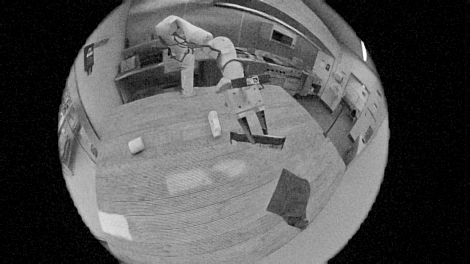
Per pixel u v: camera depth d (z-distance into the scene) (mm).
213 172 574
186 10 1171
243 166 614
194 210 438
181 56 686
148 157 564
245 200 495
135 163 522
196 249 306
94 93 613
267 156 671
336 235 97
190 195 481
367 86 1077
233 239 361
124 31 850
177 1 901
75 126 955
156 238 297
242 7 1256
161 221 367
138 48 1375
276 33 2021
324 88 3150
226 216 437
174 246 294
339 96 2612
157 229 333
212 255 293
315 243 159
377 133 226
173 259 236
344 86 2234
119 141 583
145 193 436
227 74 370
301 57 2830
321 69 2983
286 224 405
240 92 375
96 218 436
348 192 287
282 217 434
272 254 278
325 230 192
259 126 826
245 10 1414
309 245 176
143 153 573
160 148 614
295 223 393
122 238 202
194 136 701
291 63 2579
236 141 430
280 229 389
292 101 1177
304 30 1719
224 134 740
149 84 2074
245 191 525
